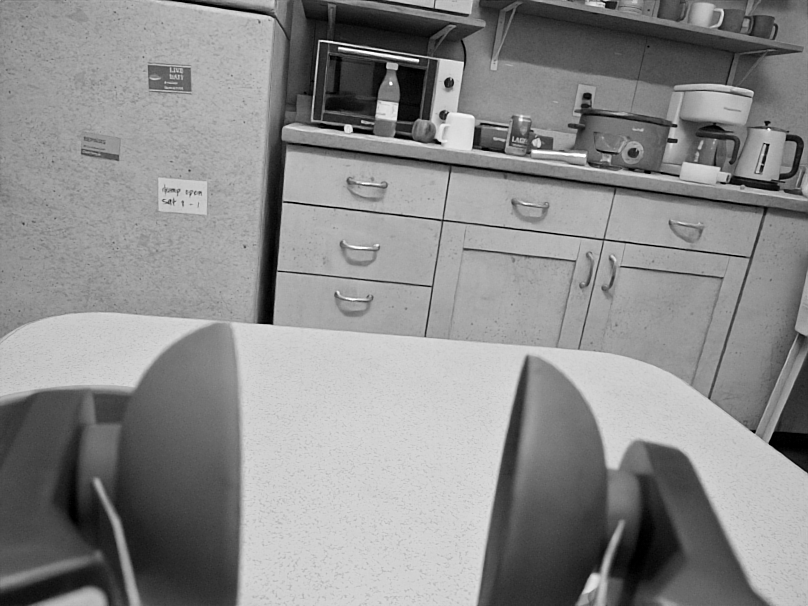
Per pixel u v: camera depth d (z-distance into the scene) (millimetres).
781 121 2481
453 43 2249
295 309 1843
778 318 2045
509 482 103
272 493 370
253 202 1613
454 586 316
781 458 508
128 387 258
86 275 1620
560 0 2012
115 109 1505
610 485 79
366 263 1825
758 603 54
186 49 1483
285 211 1751
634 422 538
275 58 1628
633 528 76
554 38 2284
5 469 57
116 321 597
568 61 2315
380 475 405
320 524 349
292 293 1827
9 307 1622
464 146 1774
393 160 1742
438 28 1984
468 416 505
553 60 2308
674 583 55
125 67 1479
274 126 1805
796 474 484
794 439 2310
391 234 1807
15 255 1583
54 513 52
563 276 1918
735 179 2309
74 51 1455
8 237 1568
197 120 1535
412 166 1753
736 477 467
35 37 1436
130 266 1626
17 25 1424
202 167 1571
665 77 2374
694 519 65
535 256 1887
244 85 1523
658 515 69
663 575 56
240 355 560
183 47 1481
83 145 1521
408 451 439
